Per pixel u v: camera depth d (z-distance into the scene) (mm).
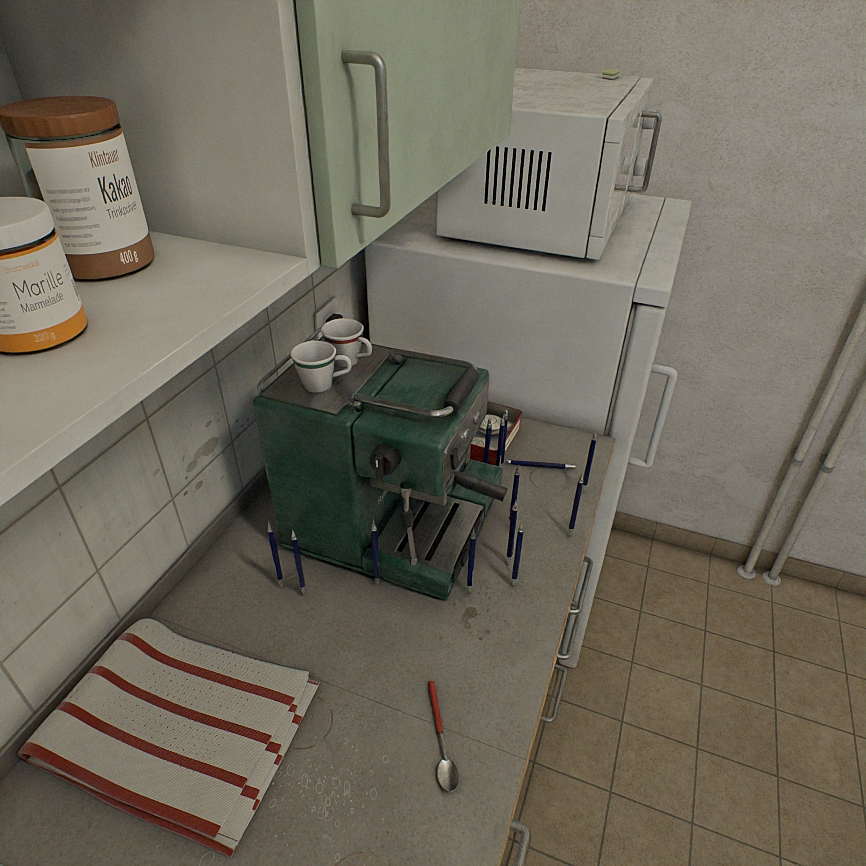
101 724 813
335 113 551
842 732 1775
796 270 1672
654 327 1190
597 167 1120
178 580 1018
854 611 2099
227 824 728
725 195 1635
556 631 956
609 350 1249
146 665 878
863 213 1548
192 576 1031
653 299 1161
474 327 1332
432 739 825
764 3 1397
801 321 1739
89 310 510
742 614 2084
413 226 1384
